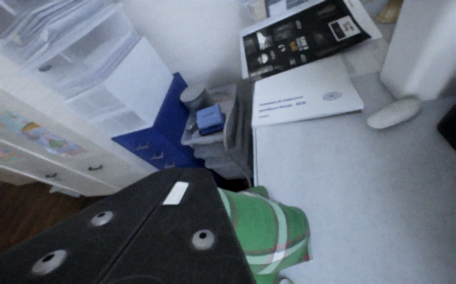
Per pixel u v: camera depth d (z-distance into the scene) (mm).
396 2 390
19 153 923
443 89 256
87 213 58
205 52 869
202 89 778
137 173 1023
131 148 865
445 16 189
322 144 303
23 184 2596
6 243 1870
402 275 183
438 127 240
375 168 250
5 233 1999
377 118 264
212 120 752
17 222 2035
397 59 272
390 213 215
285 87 412
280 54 471
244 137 1229
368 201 231
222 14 729
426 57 224
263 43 512
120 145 861
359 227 219
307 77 402
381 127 267
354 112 312
